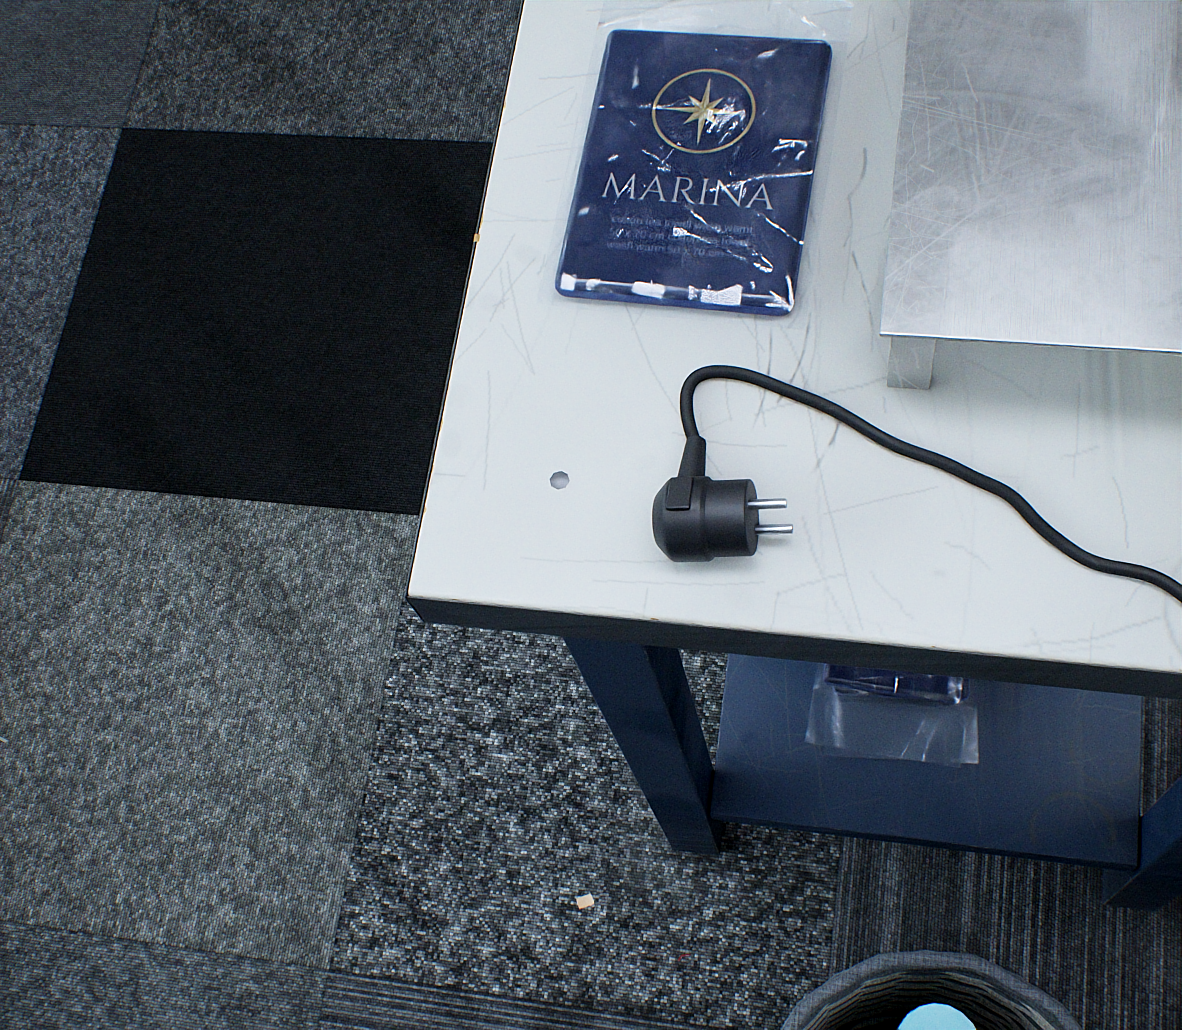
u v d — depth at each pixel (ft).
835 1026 4.730
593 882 5.135
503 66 6.412
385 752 5.408
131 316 6.238
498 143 2.683
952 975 3.754
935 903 4.947
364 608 5.619
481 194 6.197
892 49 2.630
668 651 3.305
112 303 6.275
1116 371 2.356
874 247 2.497
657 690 3.230
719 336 2.480
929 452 2.332
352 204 6.274
